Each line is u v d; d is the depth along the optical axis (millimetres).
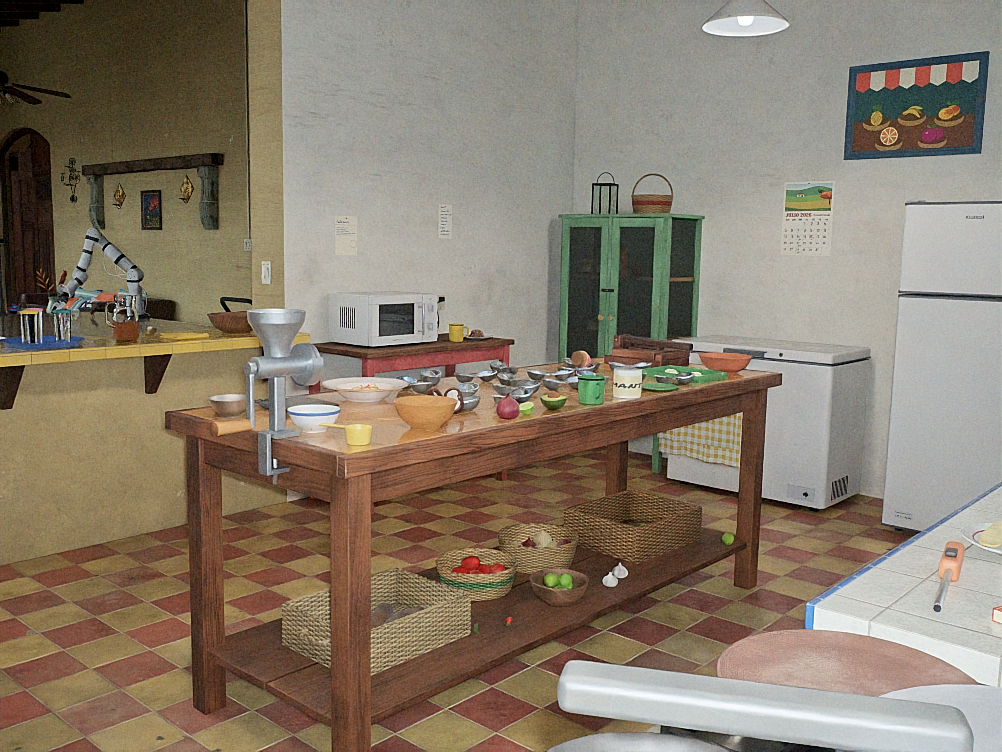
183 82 9734
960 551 1358
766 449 5037
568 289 6098
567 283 6087
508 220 6041
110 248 6785
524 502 5041
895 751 514
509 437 2523
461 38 5568
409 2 5244
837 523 4758
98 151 11106
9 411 3878
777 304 5580
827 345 5189
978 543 1452
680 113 5903
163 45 9933
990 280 4186
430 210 5524
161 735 2596
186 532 4412
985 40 4718
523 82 6013
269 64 4741
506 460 2609
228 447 2531
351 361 5197
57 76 11655
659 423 3186
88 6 10964
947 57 4813
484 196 5852
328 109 4910
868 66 5080
